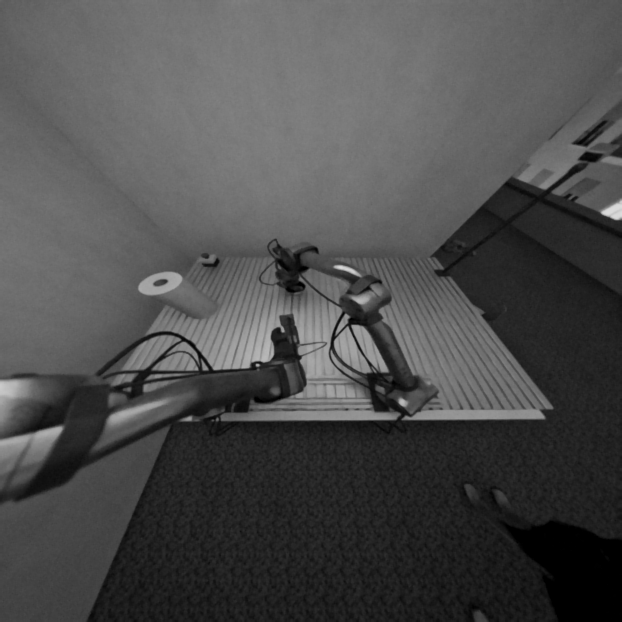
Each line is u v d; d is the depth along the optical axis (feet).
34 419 0.287
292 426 3.400
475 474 2.978
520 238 8.018
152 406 0.343
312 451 3.161
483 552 2.467
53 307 1.832
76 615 2.035
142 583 2.297
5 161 1.537
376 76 1.521
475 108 1.700
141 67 1.481
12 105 1.571
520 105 1.681
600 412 3.578
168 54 1.420
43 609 1.780
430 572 2.361
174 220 2.947
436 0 1.212
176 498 2.784
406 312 2.315
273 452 3.150
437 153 2.046
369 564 2.399
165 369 1.786
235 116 1.759
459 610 2.187
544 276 6.310
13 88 1.575
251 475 2.957
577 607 1.610
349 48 1.391
